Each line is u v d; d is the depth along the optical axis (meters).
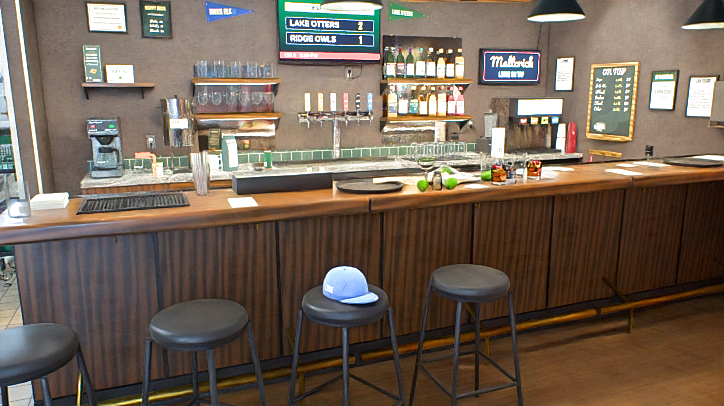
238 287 2.818
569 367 3.150
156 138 4.688
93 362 2.623
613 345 3.417
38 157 3.916
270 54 4.907
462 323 3.405
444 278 2.407
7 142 5.026
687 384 2.964
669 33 4.603
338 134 5.033
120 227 2.138
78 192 4.545
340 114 4.999
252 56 4.853
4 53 3.610
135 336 2.673
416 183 2.953
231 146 4.440
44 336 1.844
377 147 5.445
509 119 5.578
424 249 3.186
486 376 3.056
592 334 3.572
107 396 2.676
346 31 5.019
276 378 2.700
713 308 3.984
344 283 2.134
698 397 2.839
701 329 3.638
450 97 5.496
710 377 3.034
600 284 3.758
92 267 2.542
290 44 4.855
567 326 3.693
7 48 3.622
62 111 4.392
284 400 2.828
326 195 2.640
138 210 2.328
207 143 4.845
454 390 2.331
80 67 4.381
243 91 4.875
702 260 4.098
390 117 5.232
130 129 4.600
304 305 2.164
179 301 2.720
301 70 5.036
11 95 3.672
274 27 4.875
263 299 2.880
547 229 3.496
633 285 3.878
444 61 5.545
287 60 4.871
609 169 3.447
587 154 5.569
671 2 4.563
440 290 2.369
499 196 2.771
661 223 3.865
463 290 2.305
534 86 6.009
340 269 2.204
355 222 2.992
